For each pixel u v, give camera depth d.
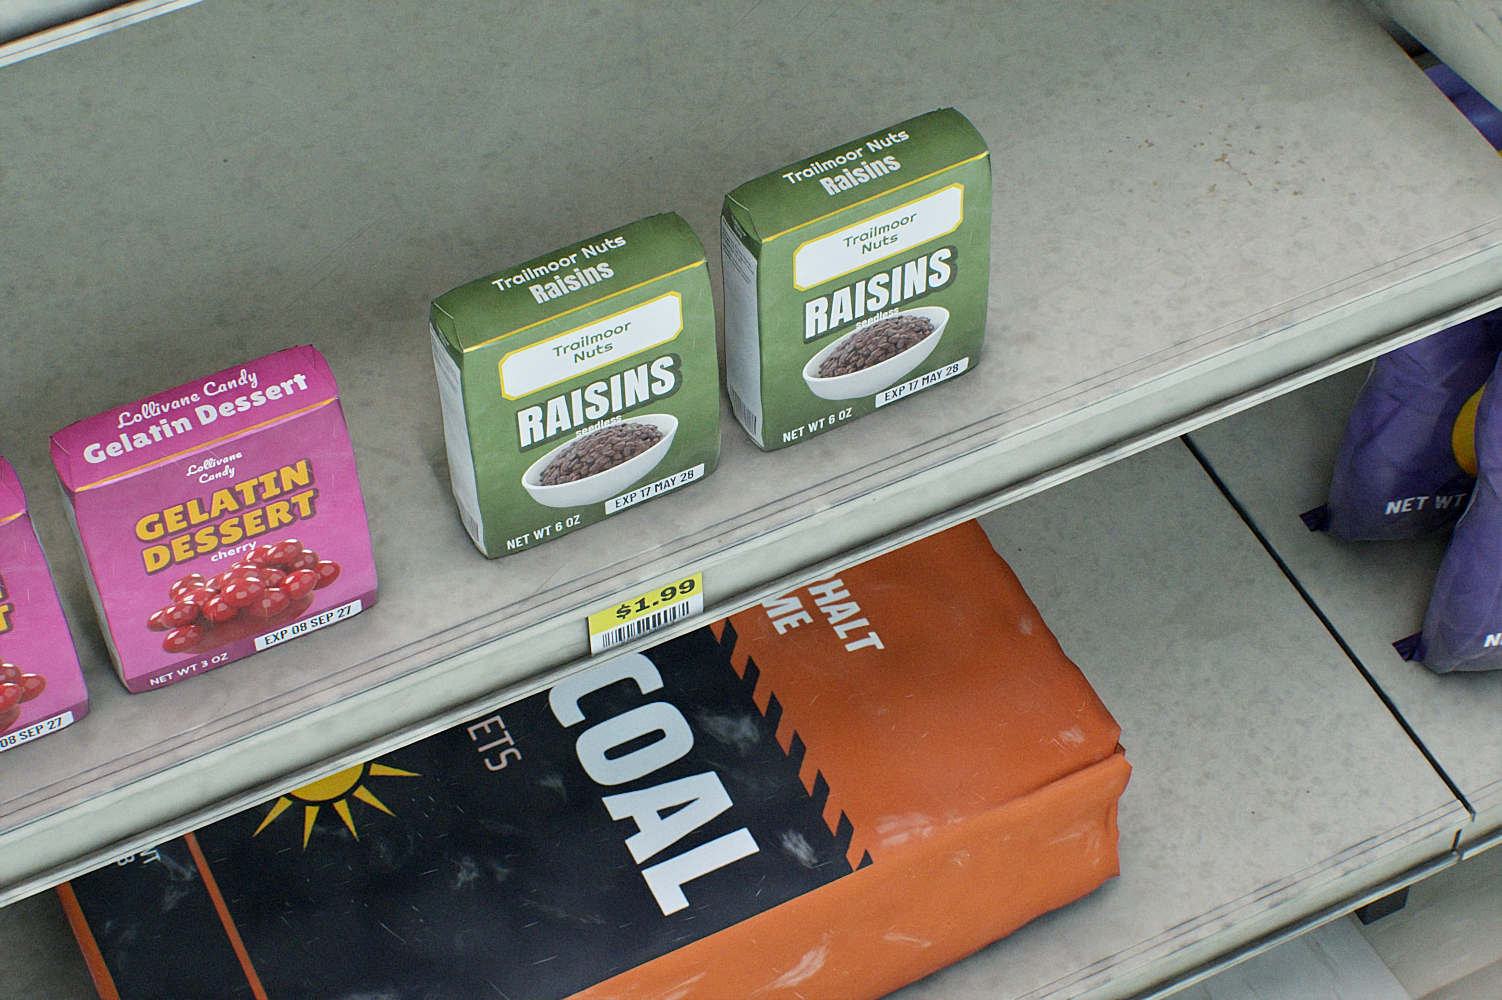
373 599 1.034
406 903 1.229
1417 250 1.133
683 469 1.059
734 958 1.235
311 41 1.213
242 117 1.186
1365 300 1.123
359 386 1.099
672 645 1.303
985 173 1.026
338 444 0.970
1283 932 1.388
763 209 1.005
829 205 1.005
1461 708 1.419
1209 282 1.124
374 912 1.227
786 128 1.178
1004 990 1.330
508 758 1.271
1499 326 1.356
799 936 1.244
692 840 1.245
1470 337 1.354
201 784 1.022
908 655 1.305
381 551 1.051
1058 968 1.336
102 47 1.213
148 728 1.007
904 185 1.010
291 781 1.034
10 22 0.792
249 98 1.193
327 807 1.258
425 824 1.252
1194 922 1.350
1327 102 1.183
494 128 1.180
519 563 1.047
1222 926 1.348
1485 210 1.145
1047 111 1.182
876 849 1.243
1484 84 1.165
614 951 1.216
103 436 0.948
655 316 0.995
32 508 1.066
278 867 1.242
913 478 1.073
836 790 1.260
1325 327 1.134
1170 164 1.163
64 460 0.943
